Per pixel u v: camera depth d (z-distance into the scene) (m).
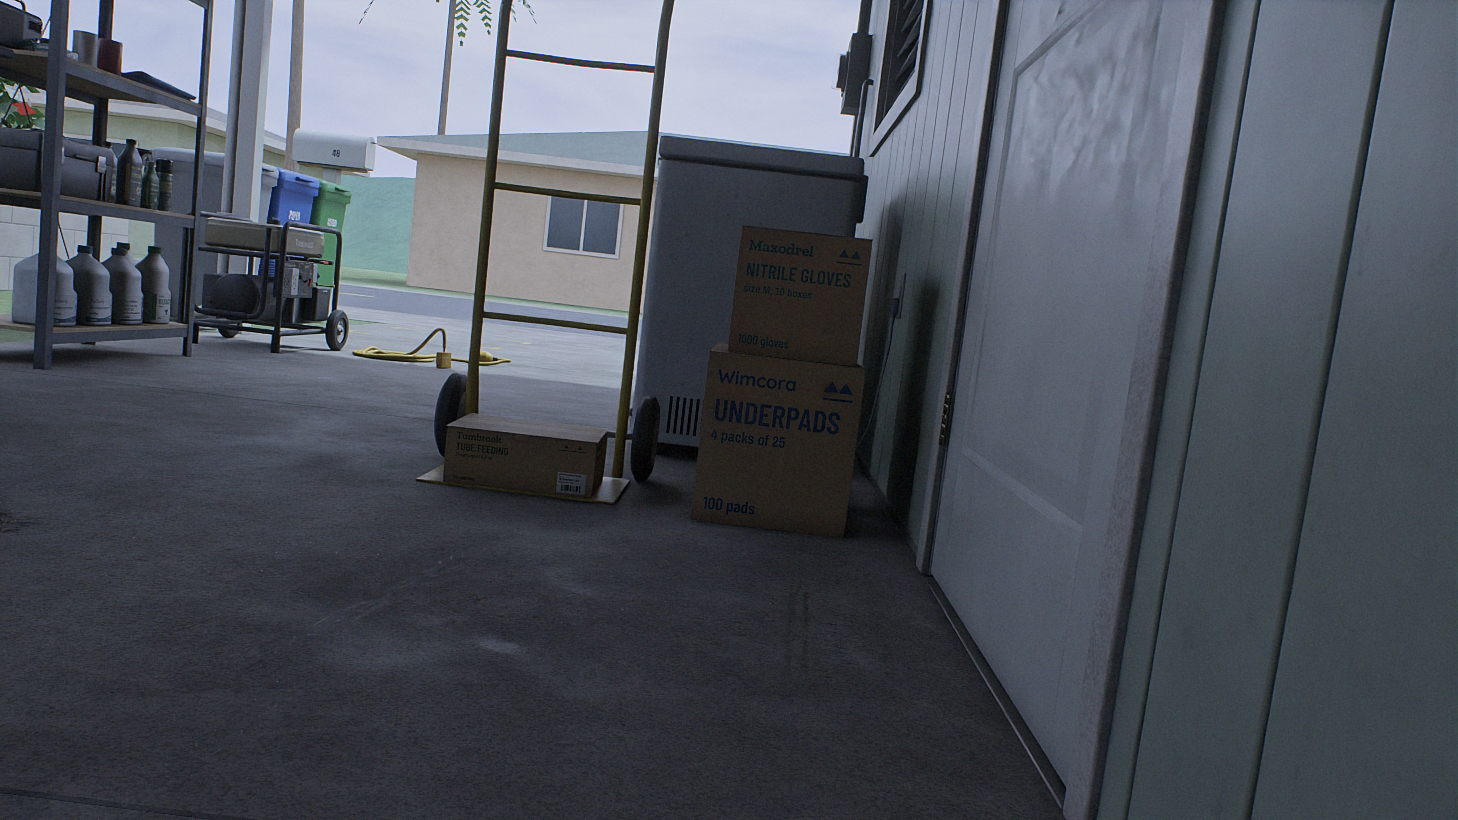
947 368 1.882
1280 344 0.716
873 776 1.054
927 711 1.248
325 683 1.125
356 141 7.104
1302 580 0.653
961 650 1.499
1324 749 0.608
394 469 2.325
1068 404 1.206
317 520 1.805
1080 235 1.238
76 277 3.473
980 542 1.548
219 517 1.750
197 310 4.481
